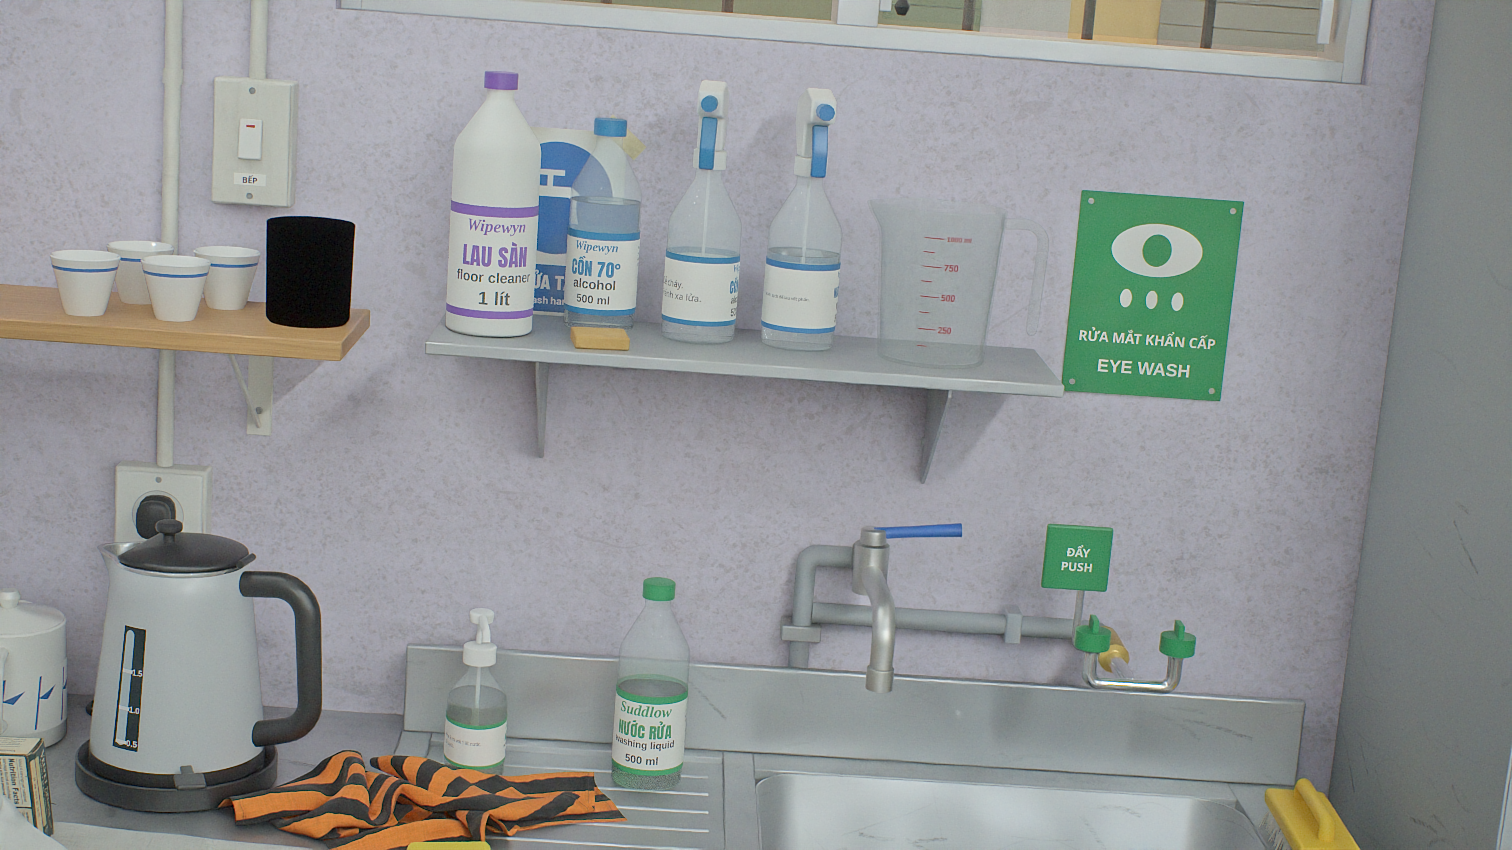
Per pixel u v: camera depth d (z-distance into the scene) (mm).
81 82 2158
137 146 2172
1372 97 2190
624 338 2052
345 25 2153
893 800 2220
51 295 2114
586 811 2073
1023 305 2225
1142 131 2191
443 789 2036
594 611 2280
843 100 2178
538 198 2077
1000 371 2094
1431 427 2094
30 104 2161
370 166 2181
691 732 2250
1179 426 2254
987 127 2187
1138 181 2202
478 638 2126
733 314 2128
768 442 2248
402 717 2282
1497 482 1919
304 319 2042
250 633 2045
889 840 2226
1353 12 2202
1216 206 2205
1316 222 2214
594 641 2287
